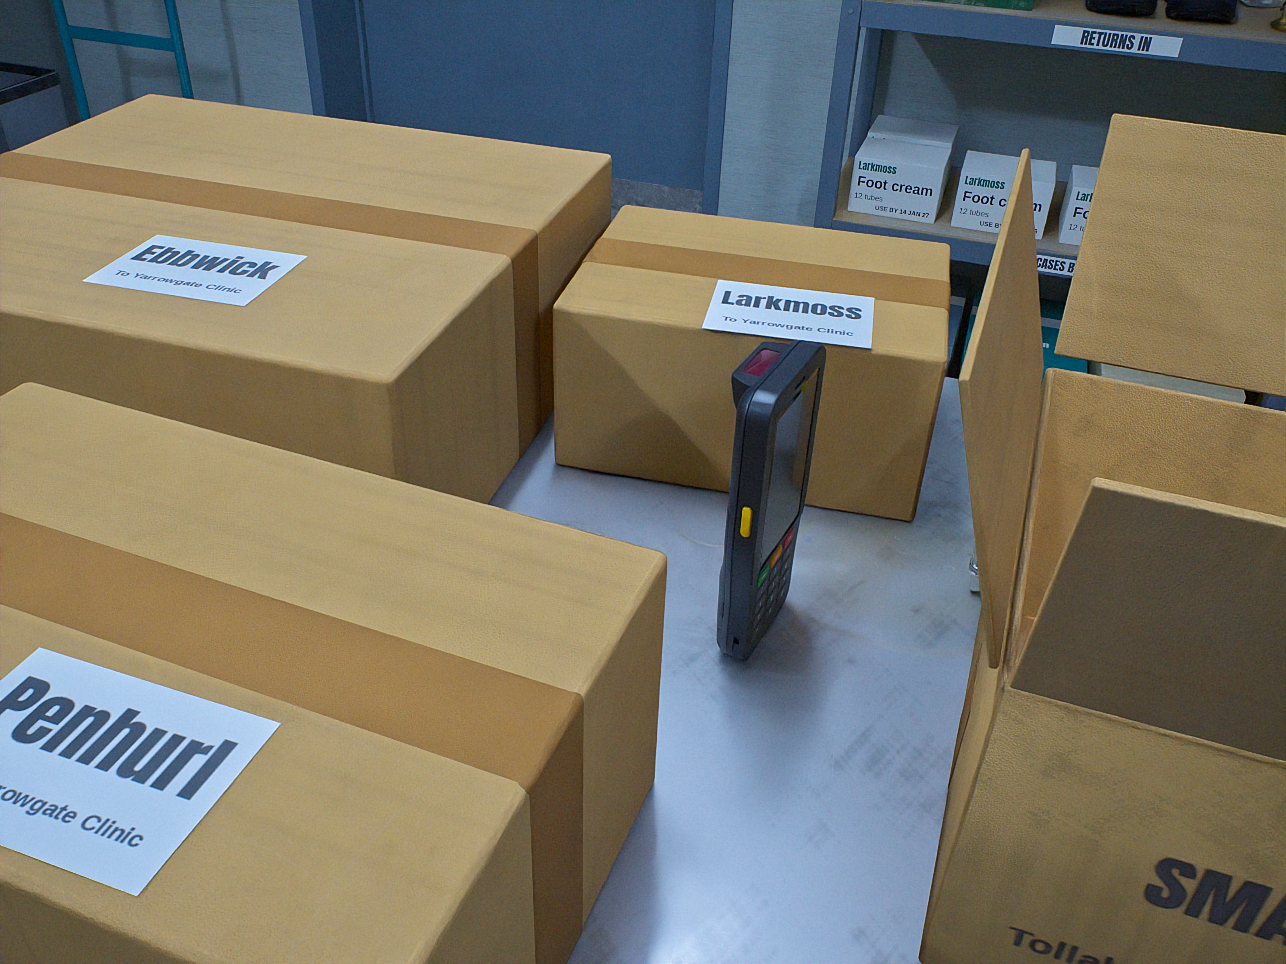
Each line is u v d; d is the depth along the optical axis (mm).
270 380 564
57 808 340
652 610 450
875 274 736
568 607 425
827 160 2100
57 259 642
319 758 360
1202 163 529
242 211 709
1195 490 560
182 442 509
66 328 584
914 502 702
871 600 649
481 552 450
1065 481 582
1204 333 534
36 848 328
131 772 352
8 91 2872
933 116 2421
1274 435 532
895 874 495
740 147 2593
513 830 350
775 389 511
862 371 659
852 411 676
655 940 465
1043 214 2082
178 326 580
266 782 352
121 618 410
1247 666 305
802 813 521
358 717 375
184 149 803
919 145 2202
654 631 461
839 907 481
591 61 2816
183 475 487
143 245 661
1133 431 555
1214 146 527
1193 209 532
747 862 498
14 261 638
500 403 696
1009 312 417
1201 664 312
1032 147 2391
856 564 676
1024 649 340
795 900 483
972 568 647
